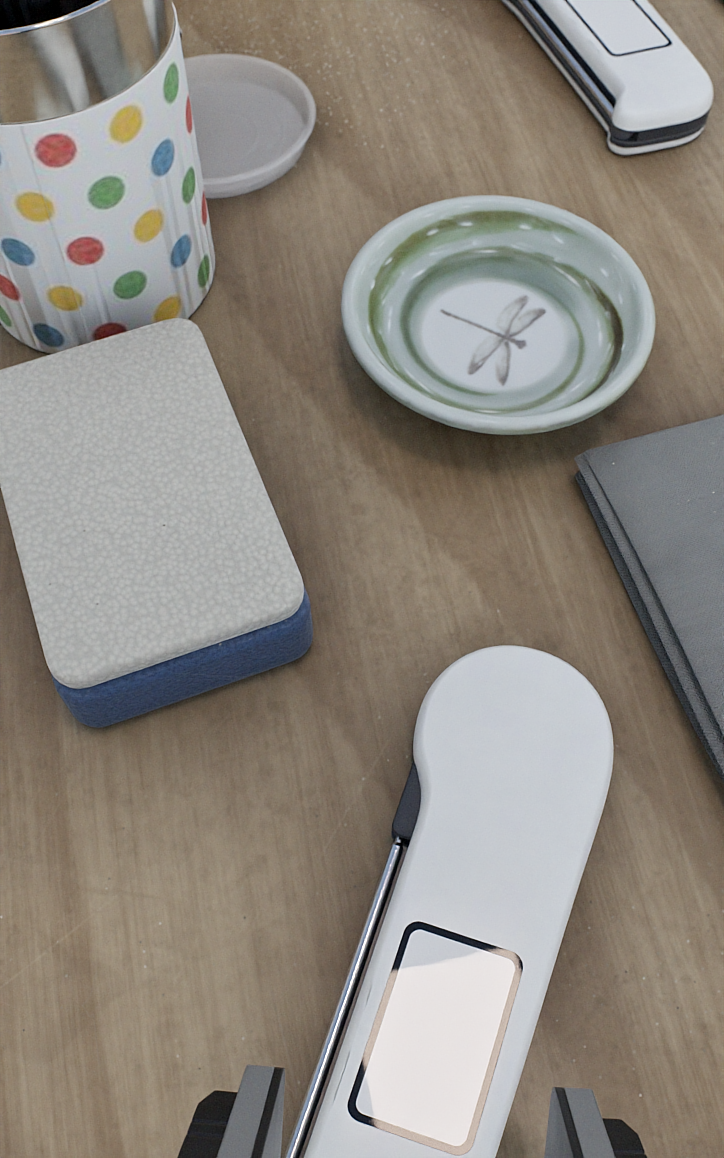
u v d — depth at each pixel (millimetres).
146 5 259
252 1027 246
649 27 401
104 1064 241
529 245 350
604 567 306
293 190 382
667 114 378
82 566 269
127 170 287
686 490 302
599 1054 243
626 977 251
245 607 263
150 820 270
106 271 312
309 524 313
